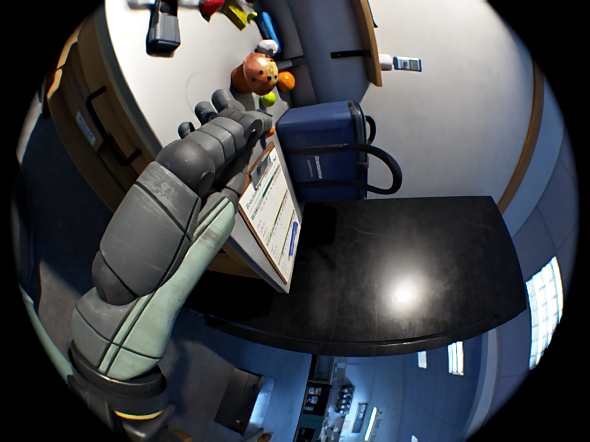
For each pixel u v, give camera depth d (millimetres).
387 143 691
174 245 54
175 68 136
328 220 871
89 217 438
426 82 430
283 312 630
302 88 562
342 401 3413
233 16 196
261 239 348
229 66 237
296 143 465
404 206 796
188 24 121
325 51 451
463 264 509
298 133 443
